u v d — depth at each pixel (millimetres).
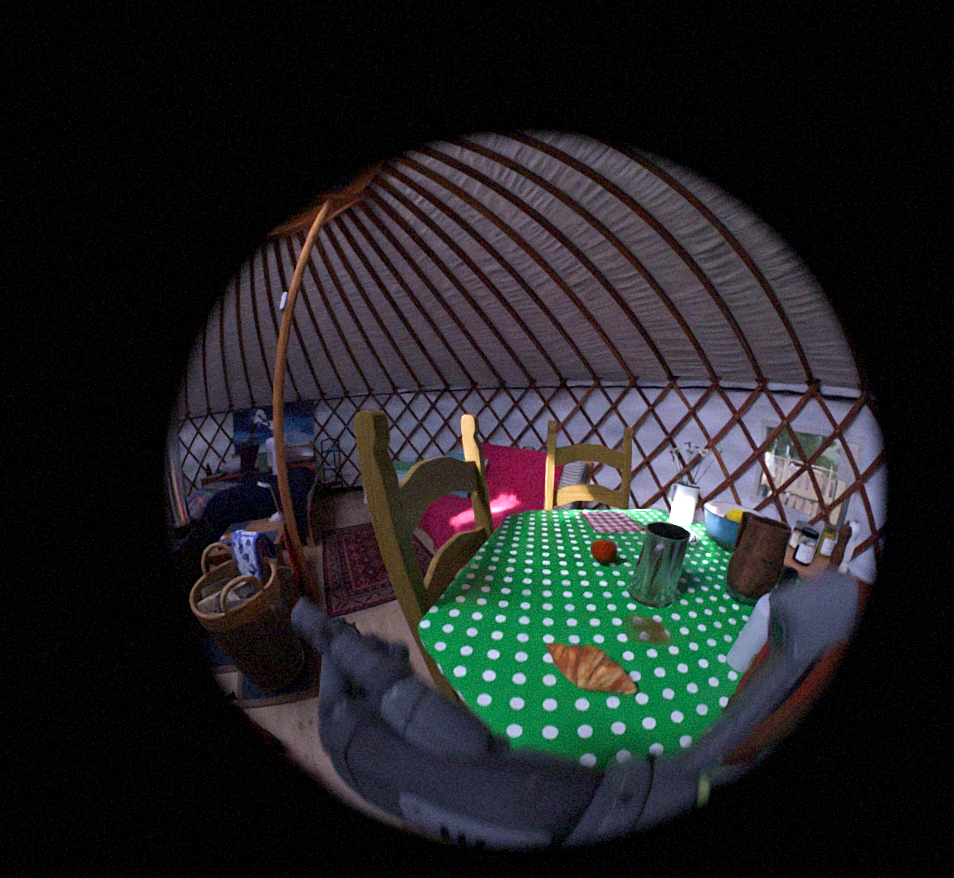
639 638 341
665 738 167
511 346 2378
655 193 463
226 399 1750
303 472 2020
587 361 2268
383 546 366
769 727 77
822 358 598
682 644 313
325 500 3053
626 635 351
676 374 1824
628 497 1248
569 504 1763
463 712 56
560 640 348
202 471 1642
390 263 1324
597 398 2577
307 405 2829
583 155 384
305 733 412
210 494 1043
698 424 1762
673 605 412
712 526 627
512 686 264
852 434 576
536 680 274
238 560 632
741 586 375
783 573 216
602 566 566
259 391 2148
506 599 444
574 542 688
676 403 1937
